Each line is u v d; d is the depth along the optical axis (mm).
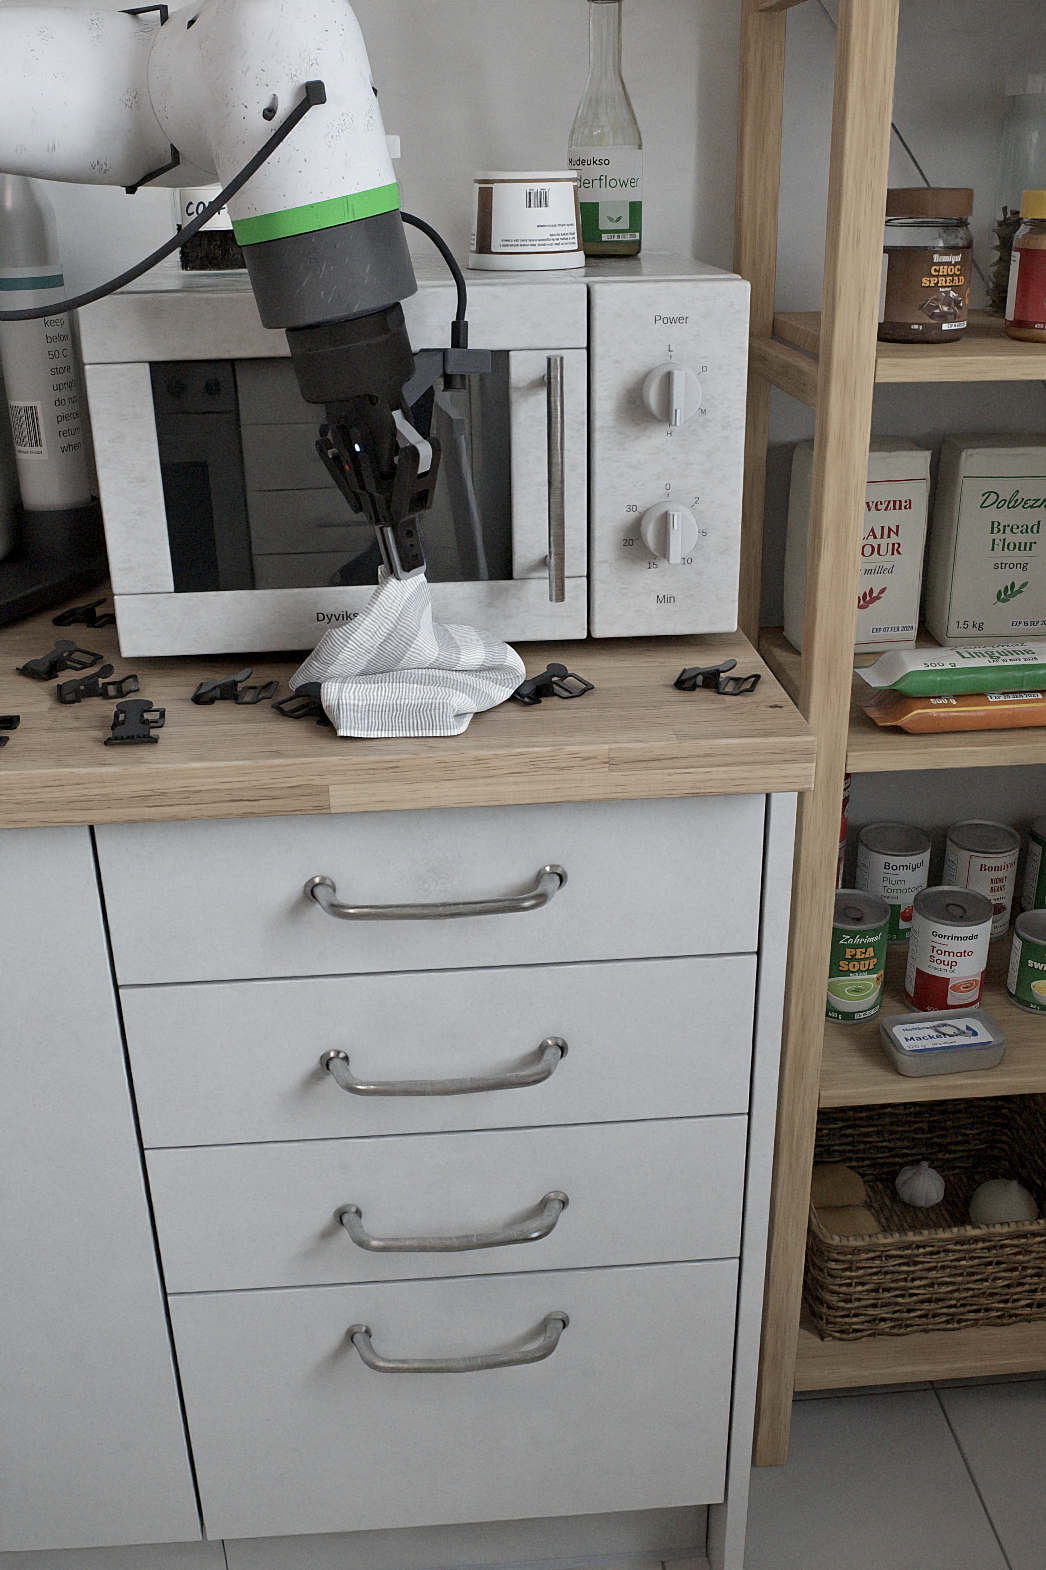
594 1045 1061
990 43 1291
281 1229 1107
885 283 1107
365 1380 1175
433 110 1280
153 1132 1063
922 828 1607
